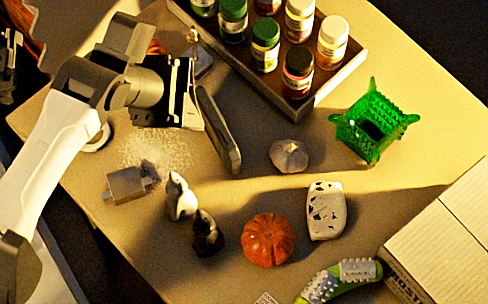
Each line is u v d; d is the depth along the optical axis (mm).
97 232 1916
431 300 1179
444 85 1438
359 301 1297
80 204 1358
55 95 1047
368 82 1439
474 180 1242
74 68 1063
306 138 1400
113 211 1351
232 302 1296
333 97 1428
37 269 1041
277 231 1280
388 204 1356
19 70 2028
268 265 1279
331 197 1335
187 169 1379
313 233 1313
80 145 1064
